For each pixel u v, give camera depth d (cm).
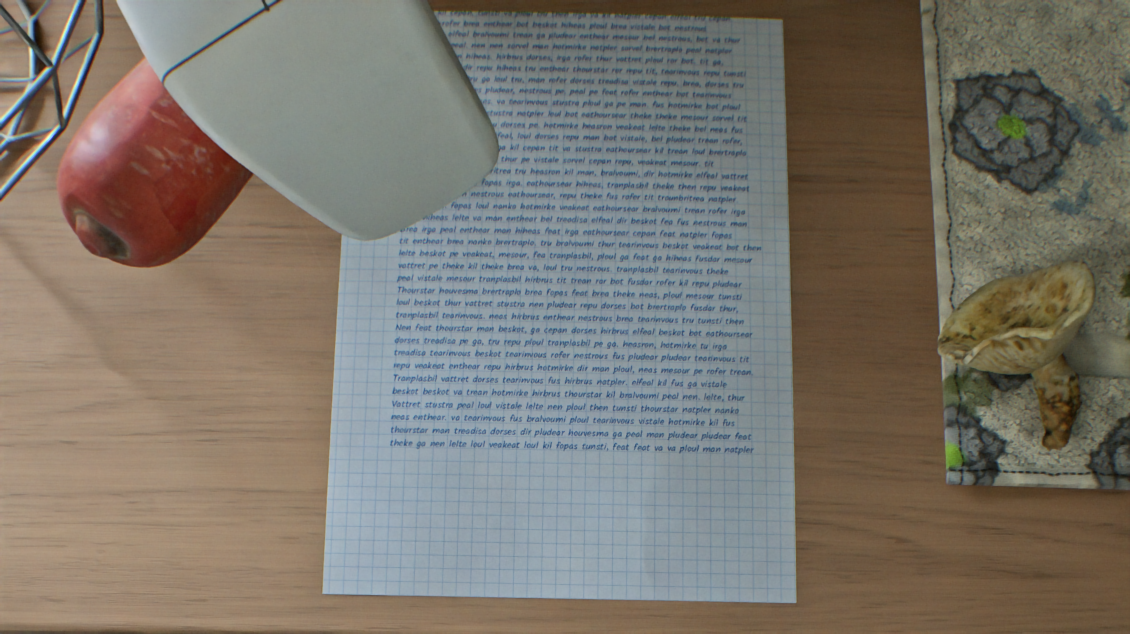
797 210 70.9
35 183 71.0
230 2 34.0
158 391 69.0
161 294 69.9
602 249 70.4
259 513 67.9
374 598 67.2
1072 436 68.4
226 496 68.1
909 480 68.4
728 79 72.1
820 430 68.8
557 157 71.3
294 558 67.6
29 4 72.9
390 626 67.0
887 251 70.5
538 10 72.8
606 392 69.1
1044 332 64.0
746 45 72.5
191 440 68.6
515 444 68.6
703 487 68.2
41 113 71.7
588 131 71.5
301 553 67.6
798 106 71.9
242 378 69.1
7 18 59.7
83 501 68.0
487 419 68.8
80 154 41.7
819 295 70.0
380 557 67.6
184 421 68.7
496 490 68.2
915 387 69.2
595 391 69.1
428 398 69.0
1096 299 69.7
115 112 41.8
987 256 70.0
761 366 69.3
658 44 72.4
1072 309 64.6
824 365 69.4
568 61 72.2
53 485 68.1
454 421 68.8
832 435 68.8
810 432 68.8
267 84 34.5
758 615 67.2
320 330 69.6
